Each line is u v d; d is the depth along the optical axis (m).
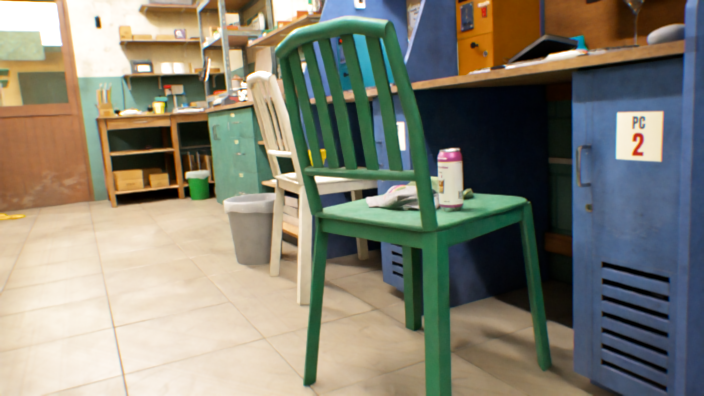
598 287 1.113
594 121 1.071
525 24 1.566
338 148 2.442
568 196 1.859
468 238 1.088
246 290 2.093
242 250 2.453
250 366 1.434
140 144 5.339
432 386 1.017
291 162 3.116
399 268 1.828
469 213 1.118
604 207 1.076
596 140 1.072
